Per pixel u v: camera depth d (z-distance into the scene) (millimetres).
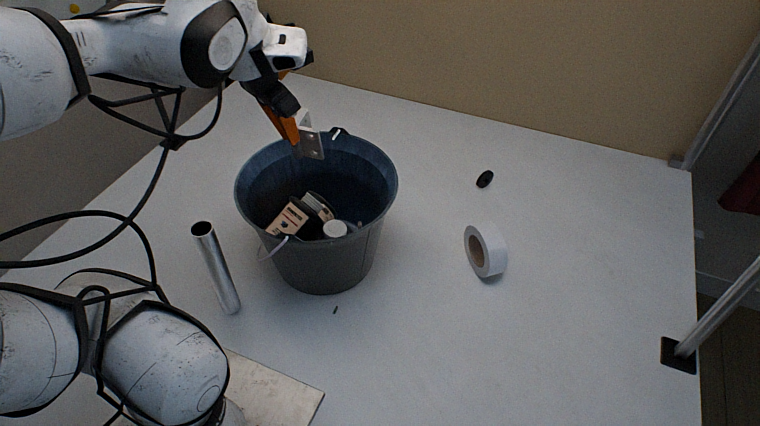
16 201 1573
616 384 899
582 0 1164
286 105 729
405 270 1086
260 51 650
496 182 1289
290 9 1520
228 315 1006
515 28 1274
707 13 1079
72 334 451
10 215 1568
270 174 1046
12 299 423
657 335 969
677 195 1251
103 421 856
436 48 1405
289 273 986
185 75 563
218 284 930
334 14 1467
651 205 1226
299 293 1044
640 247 1129
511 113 1447
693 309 1011
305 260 909
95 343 534
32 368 413
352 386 899
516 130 1449
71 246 1140
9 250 1601
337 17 1470
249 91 736
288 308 1018
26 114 386
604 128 1359
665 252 1118
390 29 1424
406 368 923
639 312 1007
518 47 1305
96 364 509
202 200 1246
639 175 1305
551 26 1233
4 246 1581
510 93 1405
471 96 1464
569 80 1308
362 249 941
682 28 1118
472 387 896
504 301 1027
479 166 1334
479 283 1060
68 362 444
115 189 1276
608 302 1024
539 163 1342
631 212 1209
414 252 1122
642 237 1151
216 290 947
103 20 570
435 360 934
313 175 1111
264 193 1044
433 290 1048
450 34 1359
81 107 1689
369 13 1417
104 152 1834
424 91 1521
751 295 2000
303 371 920
